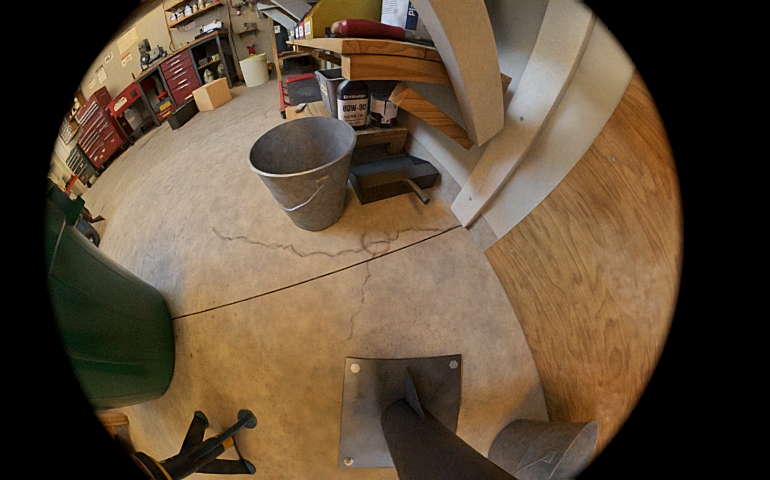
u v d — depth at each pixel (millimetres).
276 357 365
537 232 317
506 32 162
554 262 280
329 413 304
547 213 279
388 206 607
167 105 1224
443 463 90
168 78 922
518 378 325
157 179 691
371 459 231
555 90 143
